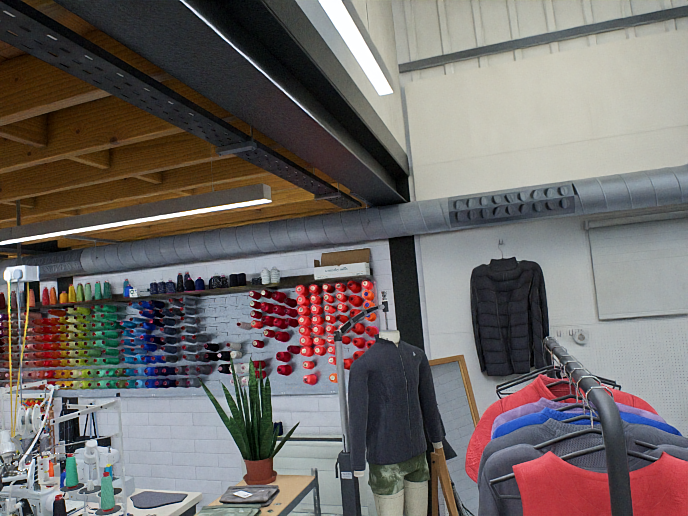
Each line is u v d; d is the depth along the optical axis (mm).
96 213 2193
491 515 991
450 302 3467
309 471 3522
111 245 4044
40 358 4533
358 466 2469
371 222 3329
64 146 1963
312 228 3456
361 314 2827
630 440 944
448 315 3492
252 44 1552
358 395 2522
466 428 3147
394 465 2549
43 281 4662
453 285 3495
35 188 2498
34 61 1535
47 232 2277
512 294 3262
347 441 2837
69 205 2904
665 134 3114
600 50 3265
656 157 3123
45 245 4363
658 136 3126
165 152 2260
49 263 4163
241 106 1555
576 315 3213
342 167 2375
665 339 3044
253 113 1620
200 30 1109
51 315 4578
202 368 3905
